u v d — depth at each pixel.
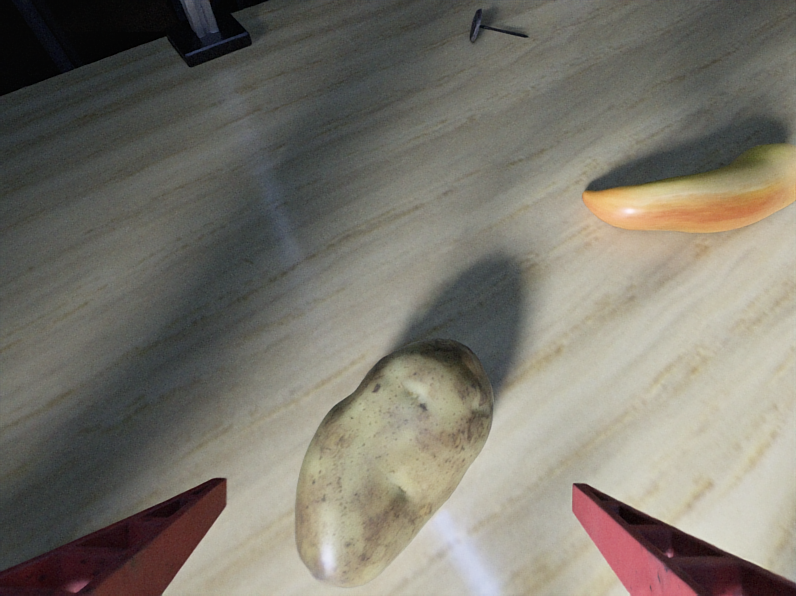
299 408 0.219
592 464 0.199
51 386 0.230
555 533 0.185
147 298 0.258
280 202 0.294
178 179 0.310
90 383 0.230
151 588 0.094
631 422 0.208
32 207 0.302
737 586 0.088
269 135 0.332
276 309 0.250
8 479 0.206
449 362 0.178
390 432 0.164
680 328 0.233
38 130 0.349
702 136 0.312
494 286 0.252
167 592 0.179
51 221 0.294
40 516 0.196
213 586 0.180
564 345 0.231
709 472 0.195
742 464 0.196
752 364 0.221
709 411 0.209
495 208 0.283
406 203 0.289
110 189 0.308
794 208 0.274
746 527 0.183
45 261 0.276
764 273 0.249
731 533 0.182
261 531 0.190
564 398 0.216
